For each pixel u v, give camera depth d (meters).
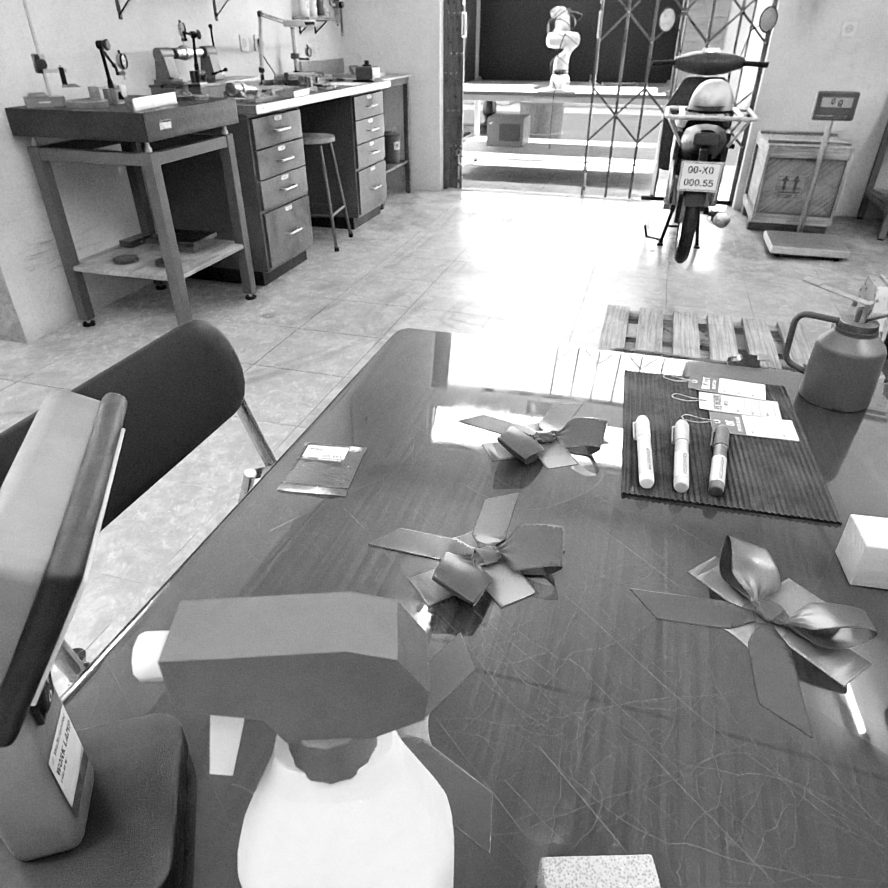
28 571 0.223
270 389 2.521
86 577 0.241
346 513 0.667
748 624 0.542
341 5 4.886
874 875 0.382
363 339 2.924
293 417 2.341
